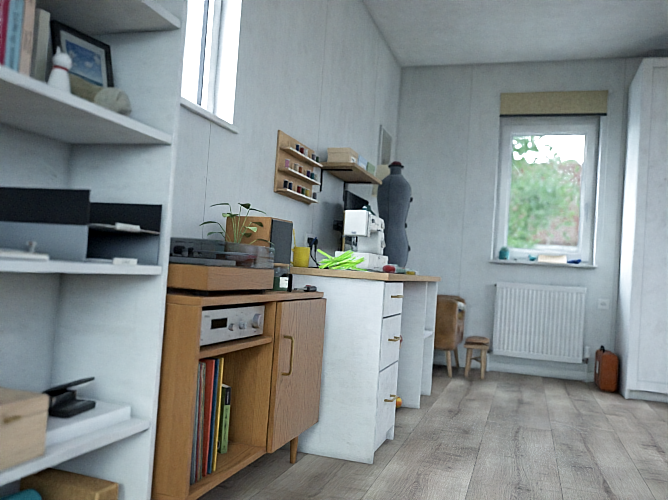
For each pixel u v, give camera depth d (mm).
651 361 4086
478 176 5133
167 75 1485
